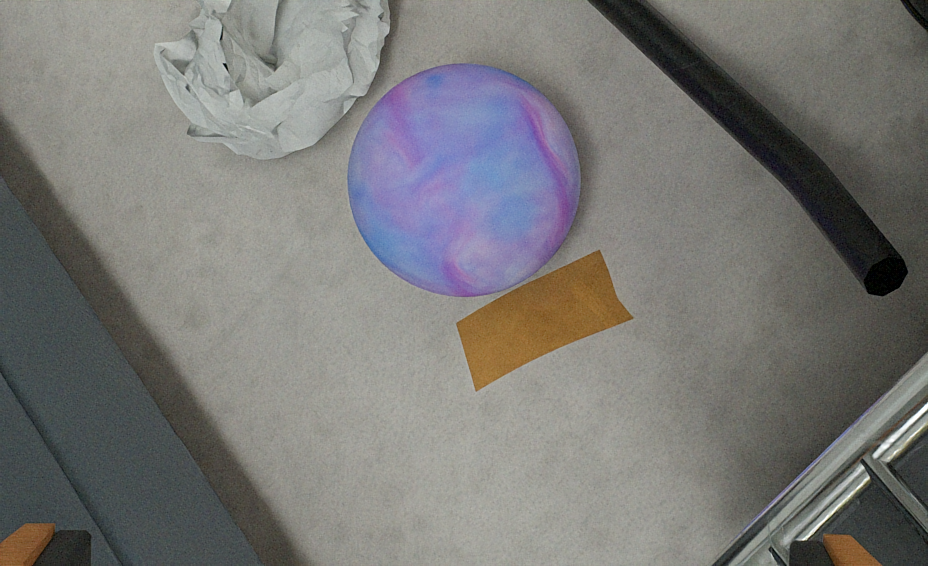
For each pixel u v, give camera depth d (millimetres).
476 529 275
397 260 255
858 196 257
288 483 292
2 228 293
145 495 262
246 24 298
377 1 286
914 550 190
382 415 286
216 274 304
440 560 277
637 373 268
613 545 265
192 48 295
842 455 160
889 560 191
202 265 306
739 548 163
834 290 256
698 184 268
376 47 286
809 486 161
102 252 316
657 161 272
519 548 272
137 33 320
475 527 276
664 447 264
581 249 275
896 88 257
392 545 281
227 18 290
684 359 265
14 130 329
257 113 281
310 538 288
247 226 303
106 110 320
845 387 253
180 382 304
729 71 269
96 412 270
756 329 261
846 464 160
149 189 314
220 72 280
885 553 191
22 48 331
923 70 256
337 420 289
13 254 289
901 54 258
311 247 297
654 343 267
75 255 318
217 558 264
